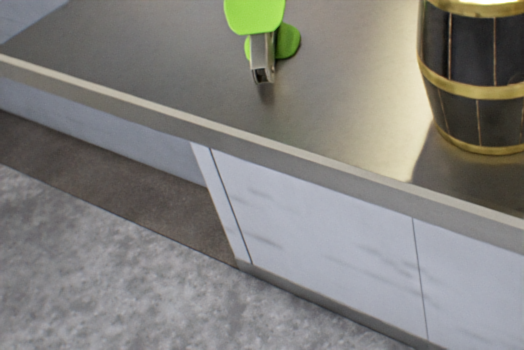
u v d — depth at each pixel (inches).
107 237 65.61
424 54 13.26
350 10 19.18
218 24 19.69
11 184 73.91
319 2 19.79
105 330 57.30
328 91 16.44
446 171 13.79
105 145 75.38
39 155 77.11
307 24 18.95
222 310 57.08
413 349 51.71
